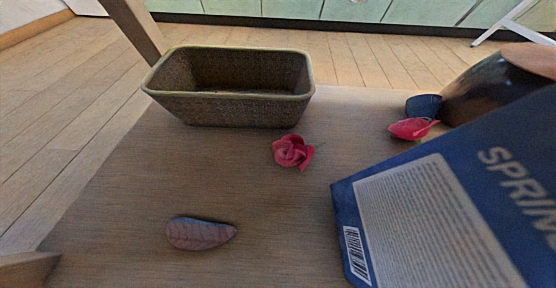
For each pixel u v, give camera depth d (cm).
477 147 10.6
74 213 31.5
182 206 32.7
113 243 28.8
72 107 78.3
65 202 53.1
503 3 112.7
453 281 11.5
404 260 15.7
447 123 46.7
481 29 132.2
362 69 105.4
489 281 9.7
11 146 64.8
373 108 51.4
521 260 8.5
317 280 26.6
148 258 27.7
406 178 16.0
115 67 99.1
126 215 31.5
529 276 8.2
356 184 25.1
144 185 35.0
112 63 101.6
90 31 127.1
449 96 44.0
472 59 117.2
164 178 36.1
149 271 26.7
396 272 16.5
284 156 35.8
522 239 8.5
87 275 26.2
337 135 44.6
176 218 29.9
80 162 61.5
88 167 60.4
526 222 8.4
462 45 130.4
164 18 138.1
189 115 39.0
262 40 126.0
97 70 96.8
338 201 31.1
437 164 13.1
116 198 33.3
